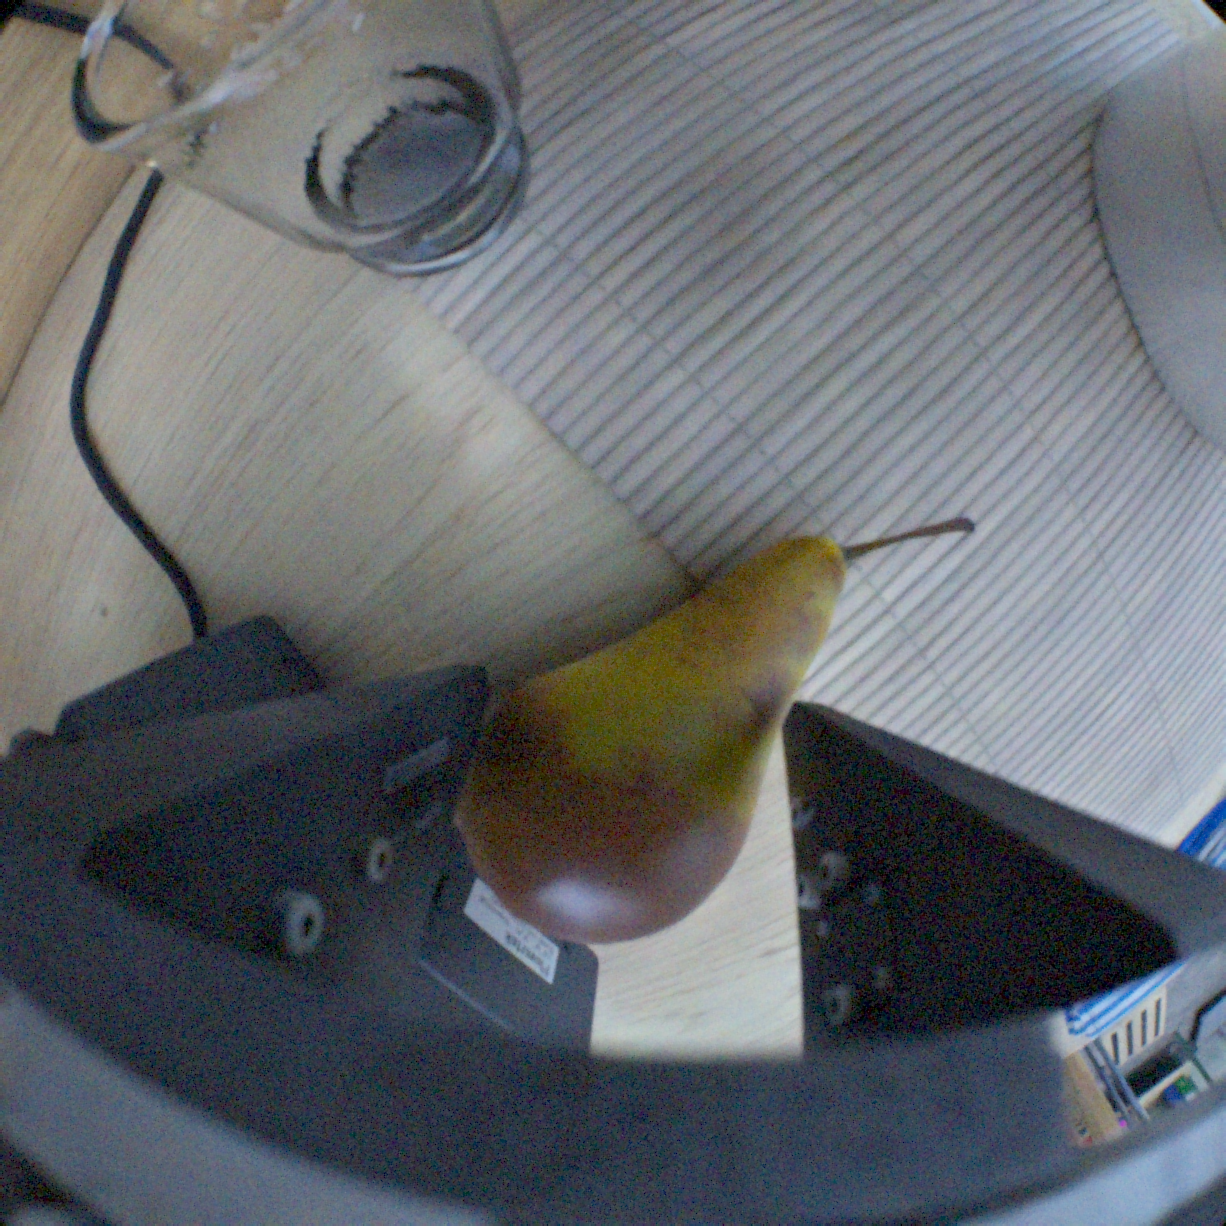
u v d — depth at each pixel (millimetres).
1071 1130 652
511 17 104
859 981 61
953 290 121
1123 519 133
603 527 149
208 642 125
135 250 127
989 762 159
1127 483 130
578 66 108
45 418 146
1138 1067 1677
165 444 148
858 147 111
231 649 132
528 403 138
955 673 151
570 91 111
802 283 125
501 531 151
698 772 105
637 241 124
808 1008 74
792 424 136
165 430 147
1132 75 80
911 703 155
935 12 89
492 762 110
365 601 159
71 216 108
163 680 106
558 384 137
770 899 181
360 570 156
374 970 63
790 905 182
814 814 92
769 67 105
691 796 102
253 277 132
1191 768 156
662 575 152
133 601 166
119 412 145
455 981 125
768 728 117
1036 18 81
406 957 75
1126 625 142
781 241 122
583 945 181
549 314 131
